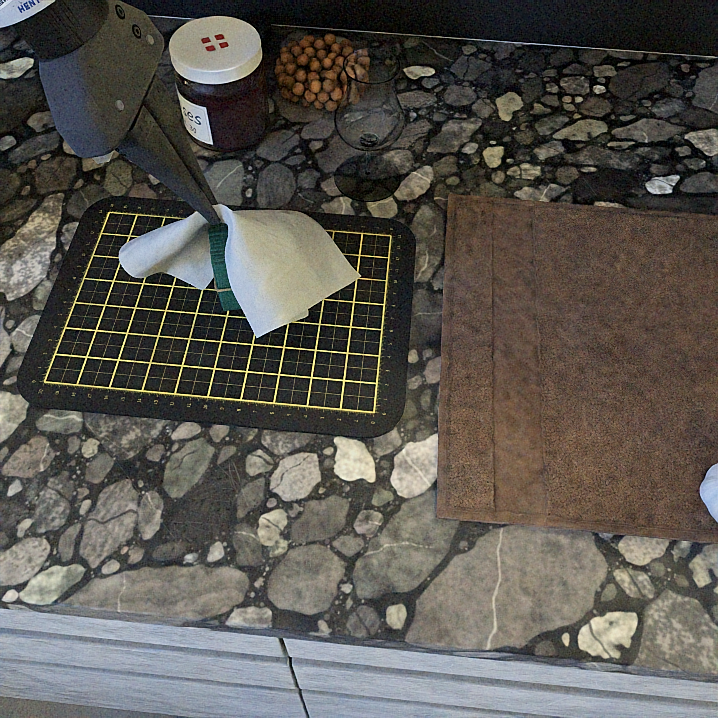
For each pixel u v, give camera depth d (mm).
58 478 519
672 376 569
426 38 805
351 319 595
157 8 812
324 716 969
